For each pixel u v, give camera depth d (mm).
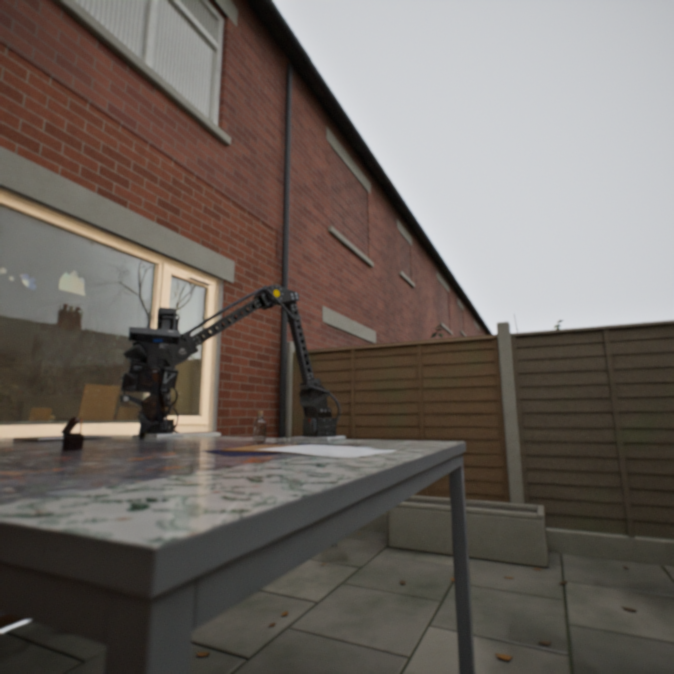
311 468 702
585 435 3158
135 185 2911
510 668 1685
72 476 614
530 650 1815
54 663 1734
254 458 869
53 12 2486
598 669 1676
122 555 290
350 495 562
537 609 2199
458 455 1342
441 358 3720
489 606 2237
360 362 4050
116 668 288
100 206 2647
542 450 3262
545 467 3233
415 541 3159
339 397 4082
